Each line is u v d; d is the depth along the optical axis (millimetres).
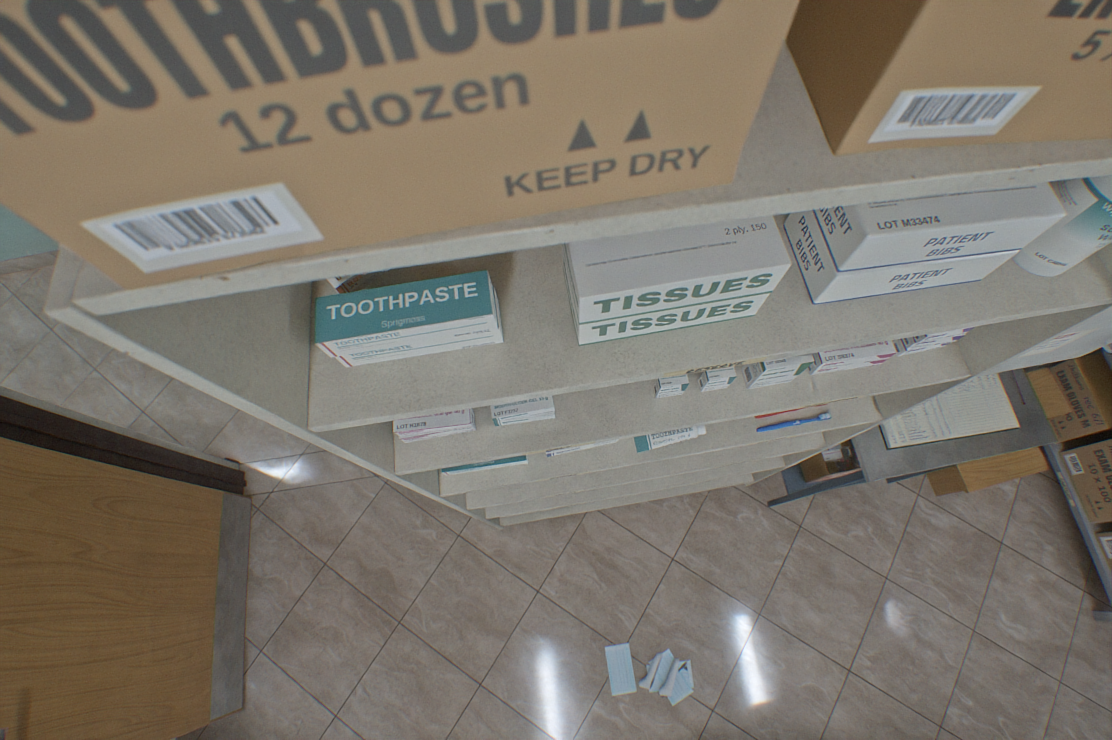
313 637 1968
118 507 1464
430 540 2109
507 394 581
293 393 548
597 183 292
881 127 305
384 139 232
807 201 323
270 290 530
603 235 322
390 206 275
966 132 317
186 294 301
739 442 1169
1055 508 2149
